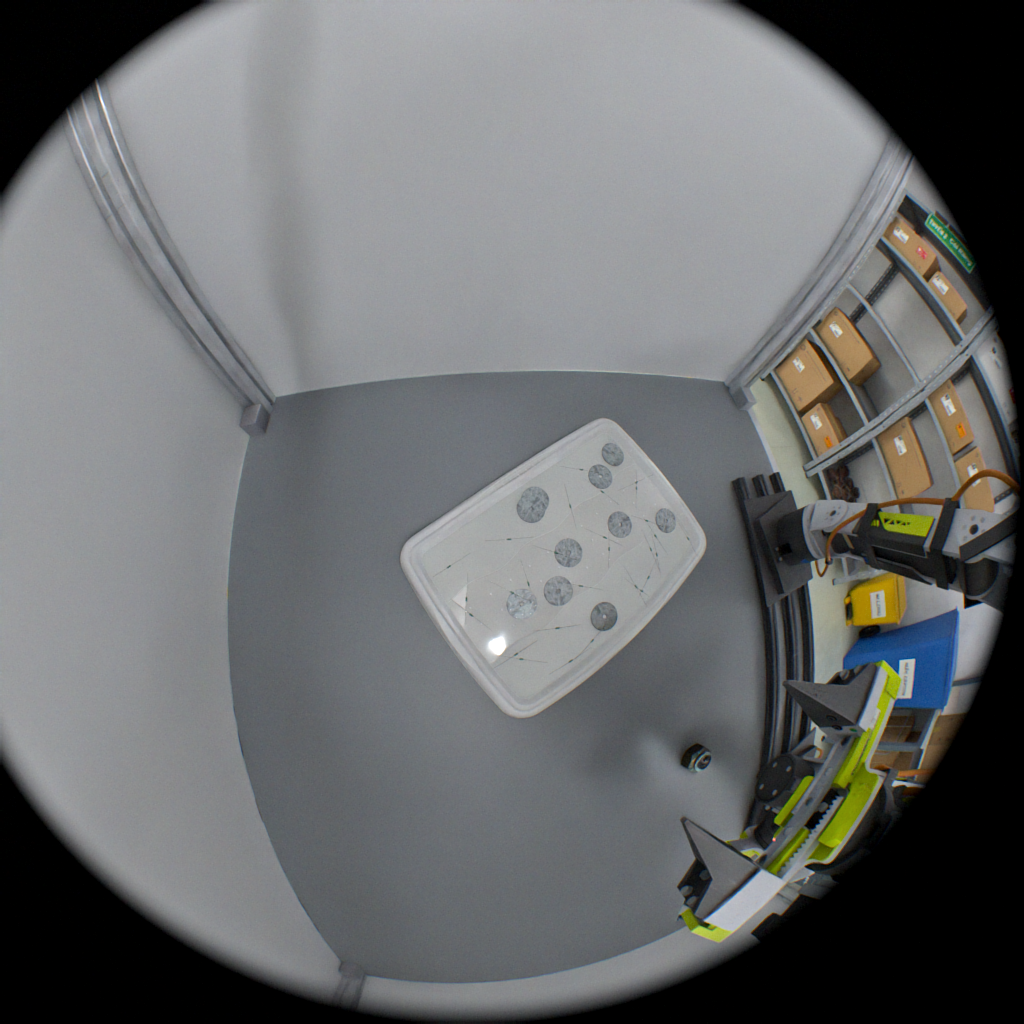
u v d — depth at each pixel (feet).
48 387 0.254
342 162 0.546
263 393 1.430
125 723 0.318
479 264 1.002
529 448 1.431
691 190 0.594
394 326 1.253
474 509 1.252
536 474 1.359
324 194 0.636
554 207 0.771
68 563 0.326
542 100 0.398
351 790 0.789
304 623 1.090
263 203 0.589
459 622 1.113
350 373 1.493
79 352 0.349
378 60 0.241
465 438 1.444
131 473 0.637
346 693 0.985
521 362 1.561
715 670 0.992
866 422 2.373
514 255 0.969
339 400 1.528
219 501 1.158
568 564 1.209
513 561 1.217
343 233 0.794
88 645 0.316
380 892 0.481
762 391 4.957
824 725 0.171
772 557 1.080
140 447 0.681
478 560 1.213
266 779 0.747
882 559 0.409
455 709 0.982
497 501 1.310
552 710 0.978
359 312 1.146
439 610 1.096
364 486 1.340
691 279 0.993
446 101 0.406
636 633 1.062
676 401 1.593
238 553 1.188
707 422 1.545
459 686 1.022
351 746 0.886
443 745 0.914
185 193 0.409
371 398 1.532
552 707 0.983
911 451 1.380
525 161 0.610
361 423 1.471
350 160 0.547
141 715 0.400
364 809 0.748
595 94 0.347
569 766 0.864
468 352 1.464
